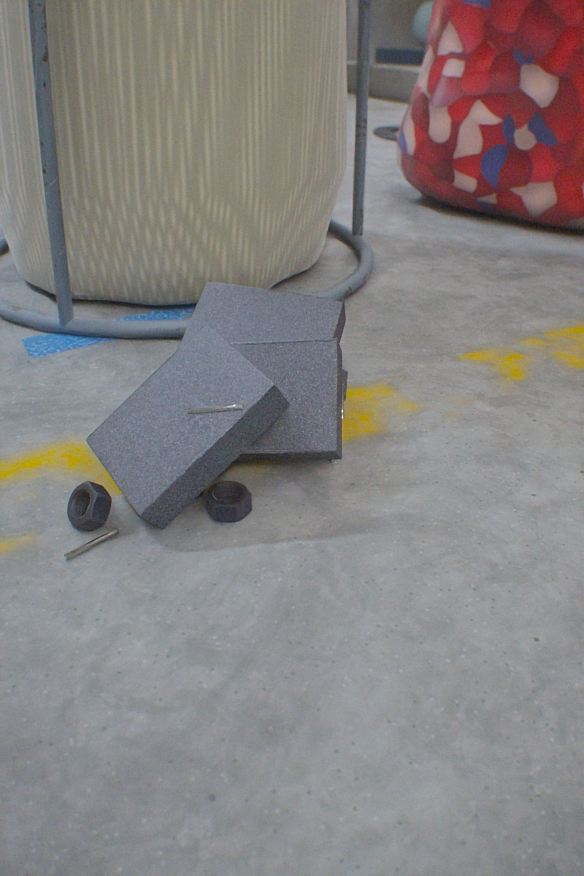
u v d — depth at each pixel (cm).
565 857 22.7
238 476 43.1
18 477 42.3
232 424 36.9
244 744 27.1
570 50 78.6
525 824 23.9
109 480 42.4
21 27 52.1
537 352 59.6
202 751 26.7
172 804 24.6
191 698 29.0
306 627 32.7
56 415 48.8
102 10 49.1
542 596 34.5
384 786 25.5
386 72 245.3
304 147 62.1
